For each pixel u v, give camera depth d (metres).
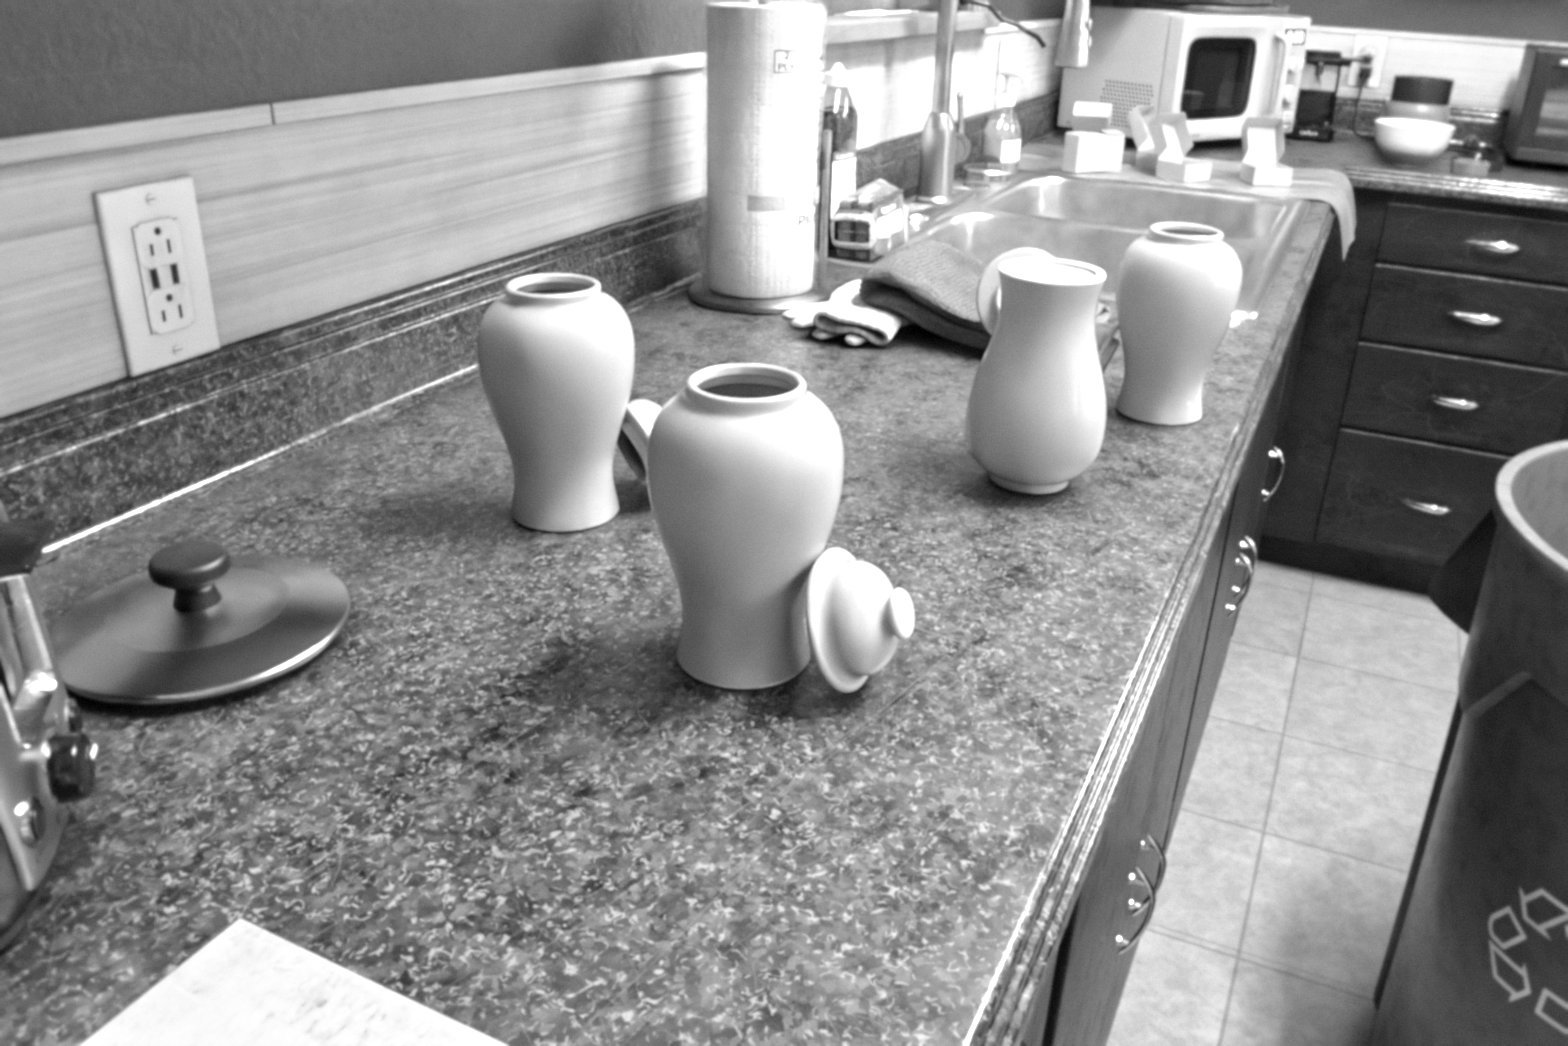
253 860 0.478
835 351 1.121
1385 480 2.549
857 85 1.678
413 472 0.840
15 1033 0.395
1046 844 0.499
